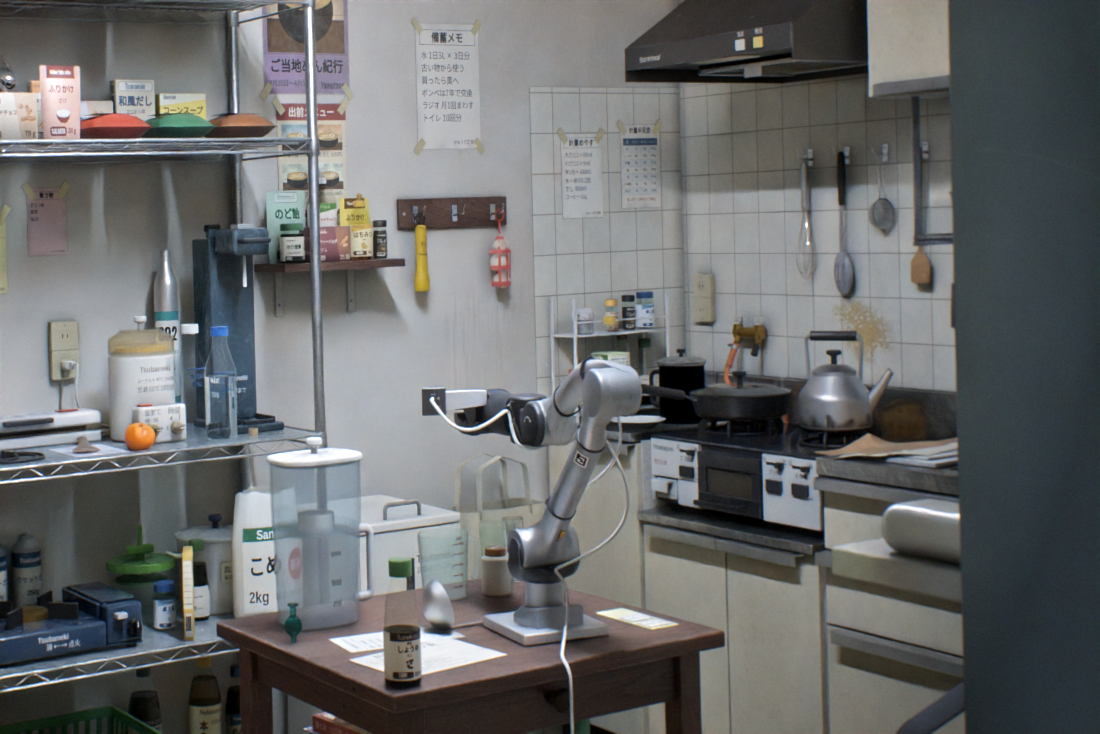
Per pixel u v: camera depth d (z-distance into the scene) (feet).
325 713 10.684
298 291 14.855
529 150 16.087
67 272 13.804
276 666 9.784
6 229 13.552
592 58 16.462
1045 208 3.176
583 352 16.386
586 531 15.694
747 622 13.929
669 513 14.781
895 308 14.719
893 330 14.745
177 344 13.928
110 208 13.990
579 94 16.375
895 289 14.713
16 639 12.217
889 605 12.650
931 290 14.385
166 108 13.966
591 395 8.768
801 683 13.435
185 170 14.326
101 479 13.942
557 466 16.040
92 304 13.909
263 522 13.154
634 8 16.720
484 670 8.830
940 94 13.252
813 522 13.367
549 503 9.361
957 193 3.345
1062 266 3.149
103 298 13.957
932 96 13.474
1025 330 3.221
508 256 15.963
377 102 15.261
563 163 16.271
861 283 15.037
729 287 16.454
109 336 13.981
